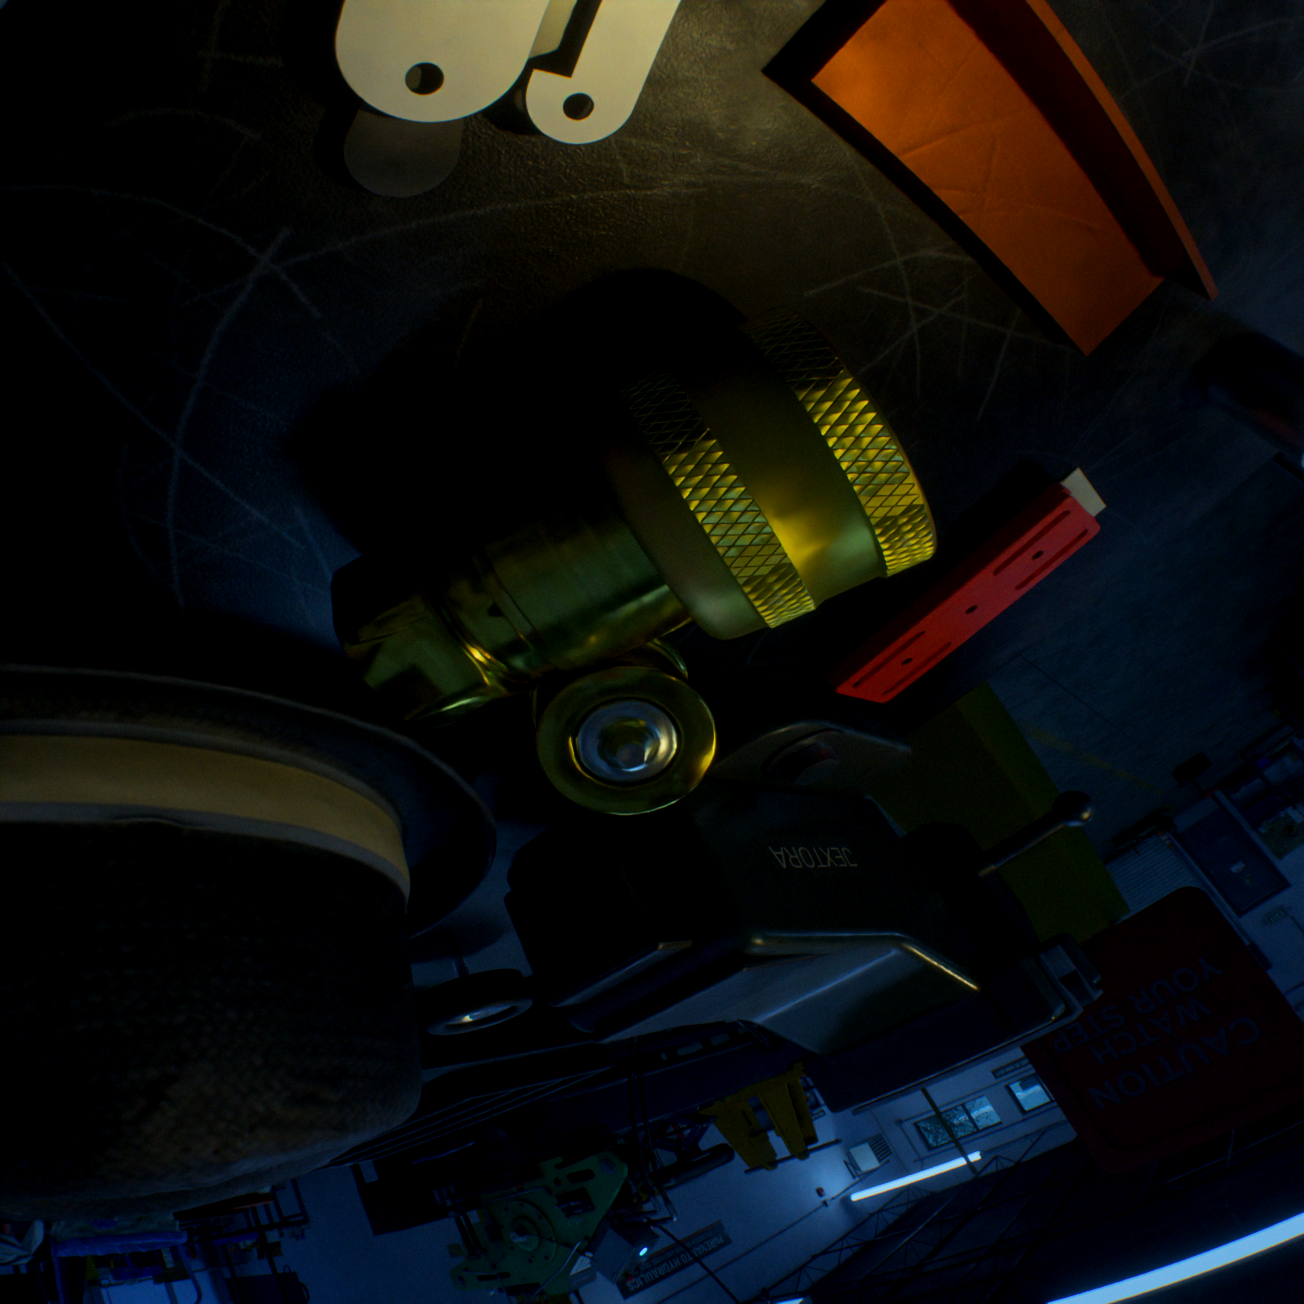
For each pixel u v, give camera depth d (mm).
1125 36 120
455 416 151
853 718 328
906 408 197
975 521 254
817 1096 12542
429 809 267
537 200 120
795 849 289
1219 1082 562
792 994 308
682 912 243
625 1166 2481
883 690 312
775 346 124
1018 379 203
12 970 130
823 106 120
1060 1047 677
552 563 137
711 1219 9048
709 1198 9348
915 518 128
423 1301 7501
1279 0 114
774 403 122
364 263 118
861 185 138
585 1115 2856
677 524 126
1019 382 204
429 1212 4431
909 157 126
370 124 95
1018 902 431
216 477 140
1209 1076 570
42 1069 125
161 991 147
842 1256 9689
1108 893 690
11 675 152
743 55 108
